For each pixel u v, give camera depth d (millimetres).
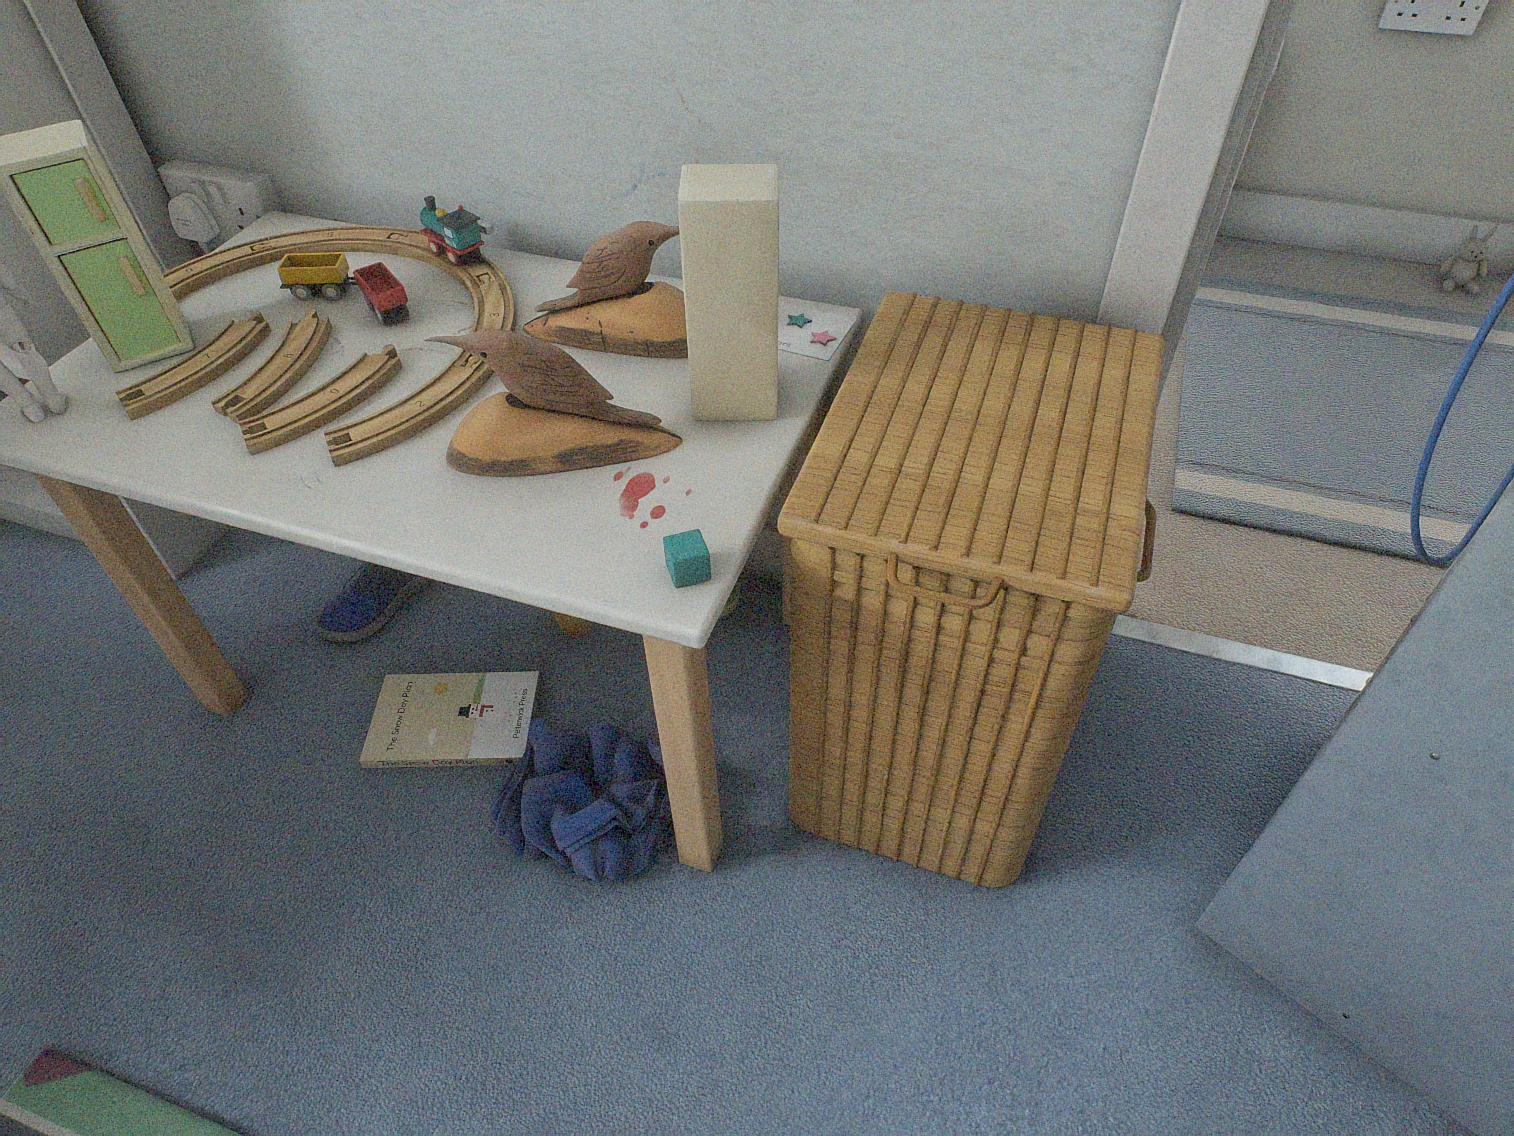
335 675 1288
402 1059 961
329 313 1039
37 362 894
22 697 1275
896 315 951
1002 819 961
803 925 1045
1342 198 1912
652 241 897
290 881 1092
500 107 1028
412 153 1105
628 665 1289
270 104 1124
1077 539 738
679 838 1048
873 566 771
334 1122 924
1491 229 1792
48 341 1151
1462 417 1591
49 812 1158
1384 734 739
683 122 971
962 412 846
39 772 1196
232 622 1356
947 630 799
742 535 797
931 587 771
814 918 1049
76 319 1178
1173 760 1173
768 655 1295
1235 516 1444
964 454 806
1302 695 1233
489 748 1186
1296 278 1901
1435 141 1796
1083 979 1000
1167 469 1530
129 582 1062
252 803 1160
